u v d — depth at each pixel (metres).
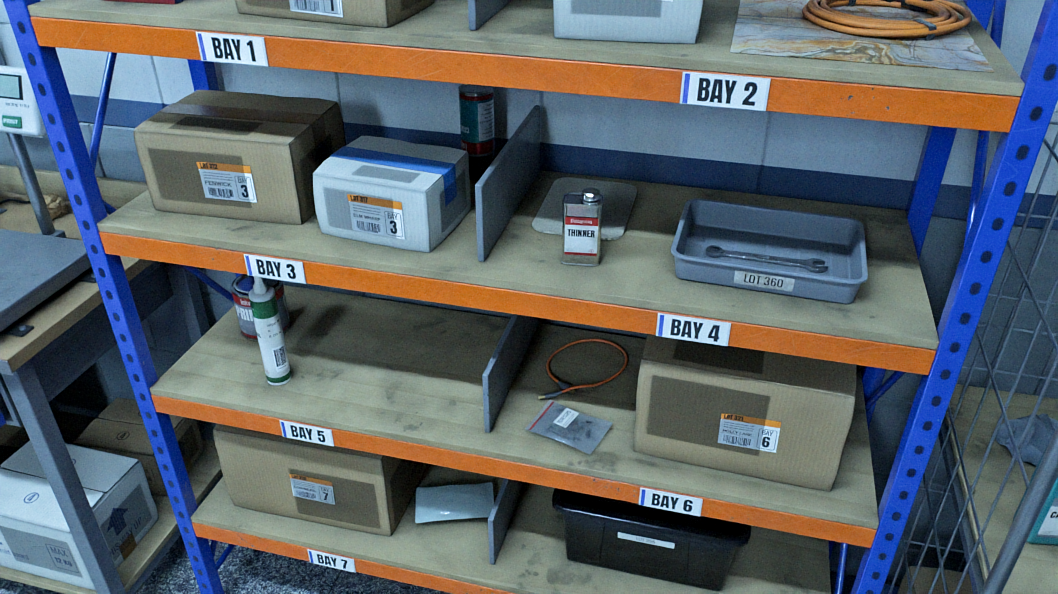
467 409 1.644
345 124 1.779
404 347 1.817
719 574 1.694
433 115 1.715
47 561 1.952
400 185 1.350
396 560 1.801
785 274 1.263
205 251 1.456
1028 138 1.017
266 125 1.462
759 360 1.421
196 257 1.468
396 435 1.585
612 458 1.530
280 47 1.209
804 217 1.427
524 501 1.946
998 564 1.134
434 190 1.364
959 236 1.573
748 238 1.444
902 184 1.548
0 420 1.634
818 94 1.054
